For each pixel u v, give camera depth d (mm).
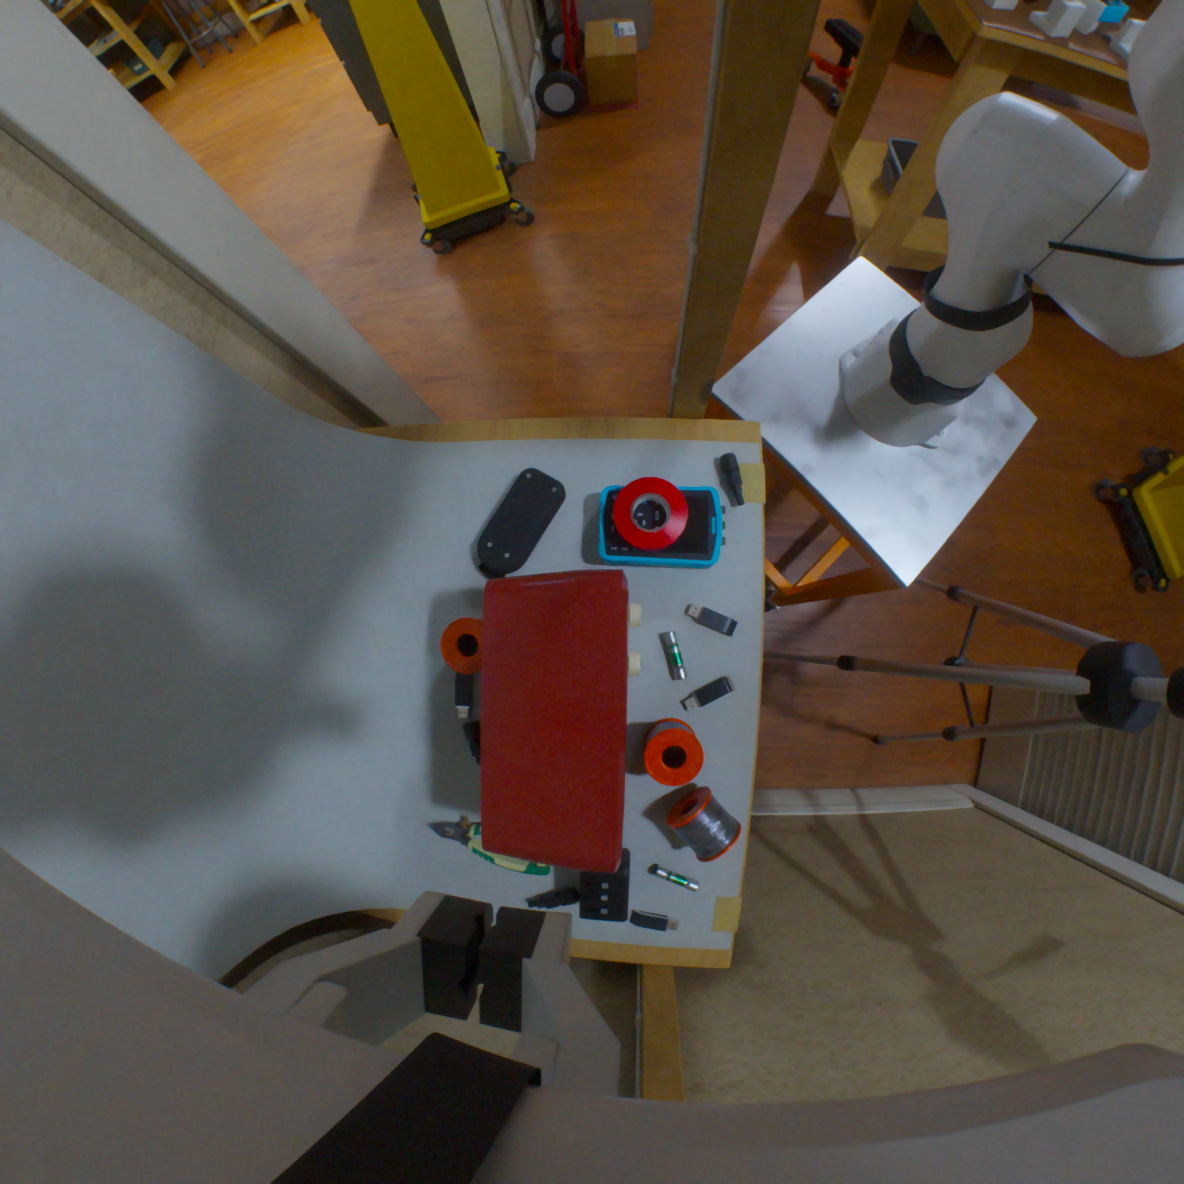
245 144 1776
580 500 525
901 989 391
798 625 1148
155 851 281
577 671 352
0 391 173
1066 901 470
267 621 430
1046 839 658
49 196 192
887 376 464
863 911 564
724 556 495
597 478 524
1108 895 451
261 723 418
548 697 354
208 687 354
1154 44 90
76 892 210
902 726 1074
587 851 336
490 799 354
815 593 807
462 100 1025
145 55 1827
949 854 694
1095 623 996
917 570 517
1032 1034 275
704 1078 313
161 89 2174
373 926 523
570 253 1364
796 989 423
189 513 331
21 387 185
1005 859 634
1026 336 314
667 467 514
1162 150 120
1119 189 165
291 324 463
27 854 183
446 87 907
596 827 337
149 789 284
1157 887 409
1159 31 84
